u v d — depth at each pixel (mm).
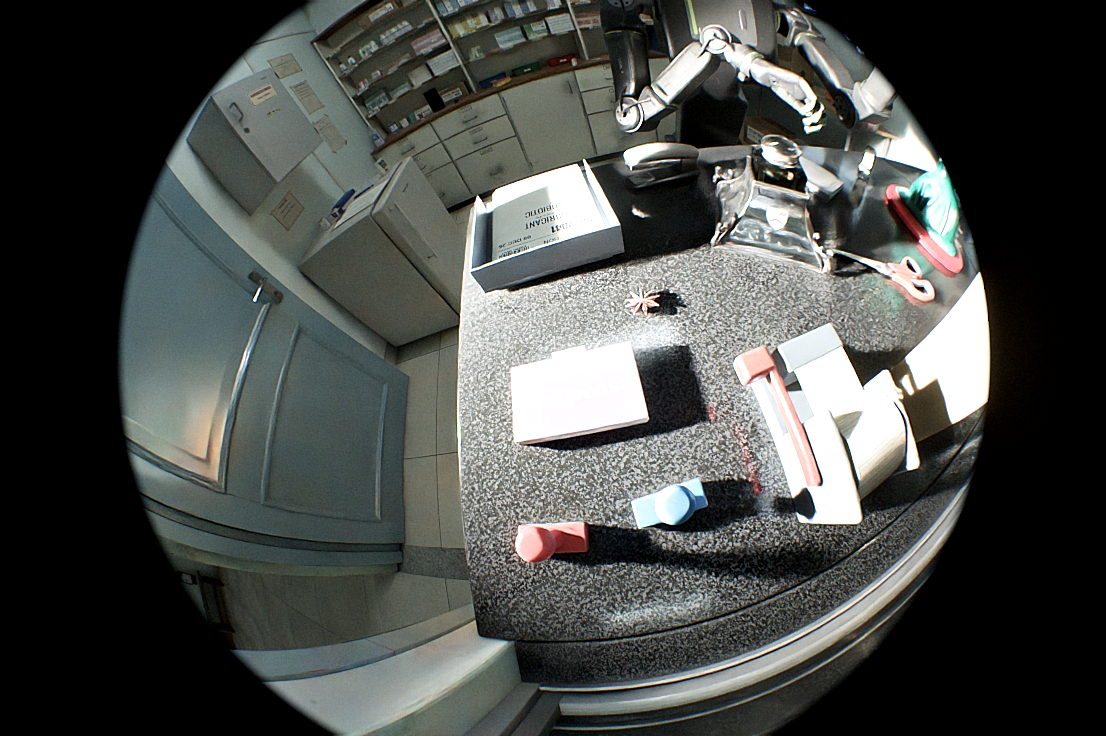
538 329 306
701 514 188
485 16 1048
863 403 119
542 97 1539
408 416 1490
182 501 258
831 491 114
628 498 211
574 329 293
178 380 352
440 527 1165
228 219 604
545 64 1551
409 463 1358
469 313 345
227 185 539
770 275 256
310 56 751
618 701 111
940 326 85
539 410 250
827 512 116
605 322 287
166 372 306
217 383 510
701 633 140
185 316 391
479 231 362
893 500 117
